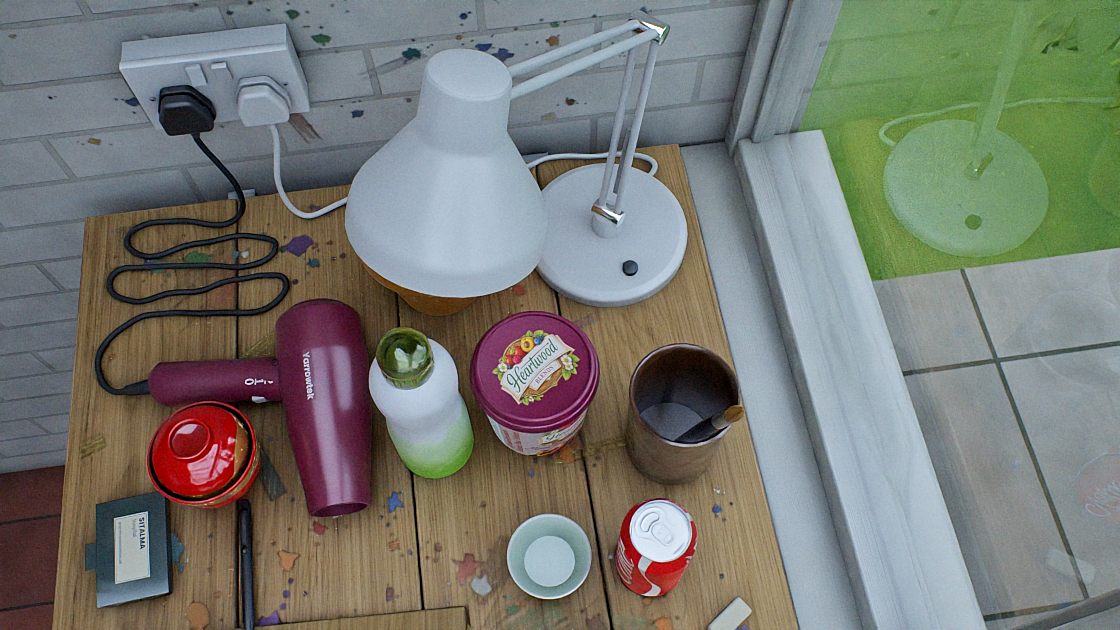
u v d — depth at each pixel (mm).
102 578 863
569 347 855
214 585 876
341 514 900
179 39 876
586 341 854
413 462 872
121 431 941
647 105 1071
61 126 963
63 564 885
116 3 836
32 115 943
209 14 862
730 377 826
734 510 904
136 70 865
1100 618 509
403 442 836
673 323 989
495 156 593
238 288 1011
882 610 872
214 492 839
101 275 1017
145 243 1034
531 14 921
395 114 1022
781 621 859
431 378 757
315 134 1032
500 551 888
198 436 834
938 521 948
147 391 938
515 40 949
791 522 948
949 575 925
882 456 936
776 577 876
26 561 1679
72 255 1166
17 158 996
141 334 987
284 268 1020
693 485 914
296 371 883
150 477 846
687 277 1013
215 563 884
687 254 1025
